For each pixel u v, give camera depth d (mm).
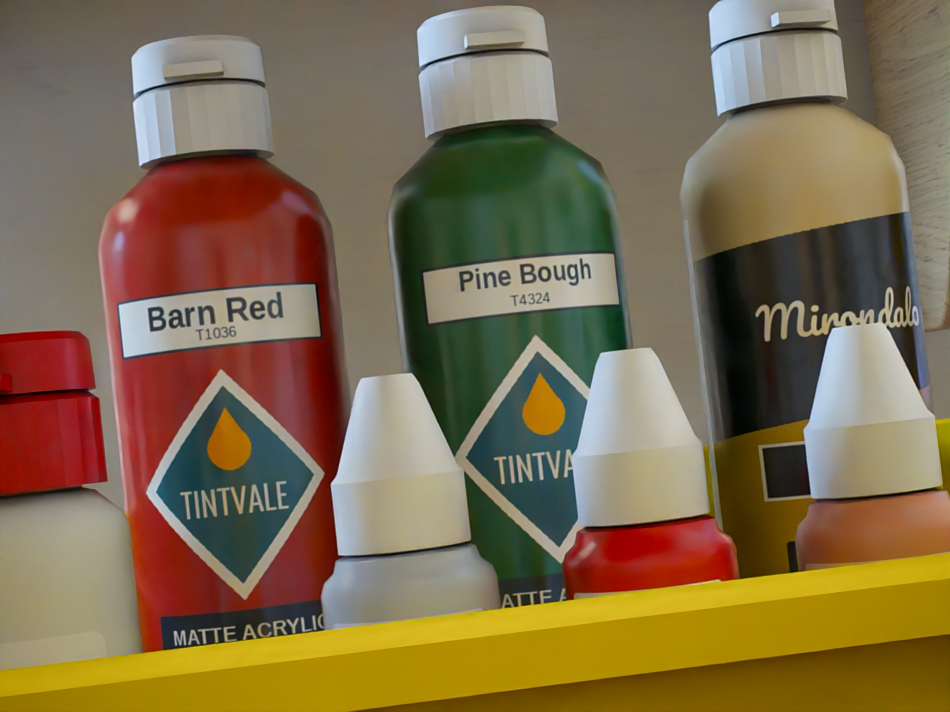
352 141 1050
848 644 111
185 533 391
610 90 1070
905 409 325
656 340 1066
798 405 407
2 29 1030
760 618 110
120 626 303
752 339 412
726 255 415
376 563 312
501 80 406
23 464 298
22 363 299
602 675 109
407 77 1056
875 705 114
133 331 397
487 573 317
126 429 401
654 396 322
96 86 1035
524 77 408
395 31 1056
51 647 294
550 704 112
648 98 1072
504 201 394
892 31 1036
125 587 306
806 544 328
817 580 112
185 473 391
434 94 412
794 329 408
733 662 113
